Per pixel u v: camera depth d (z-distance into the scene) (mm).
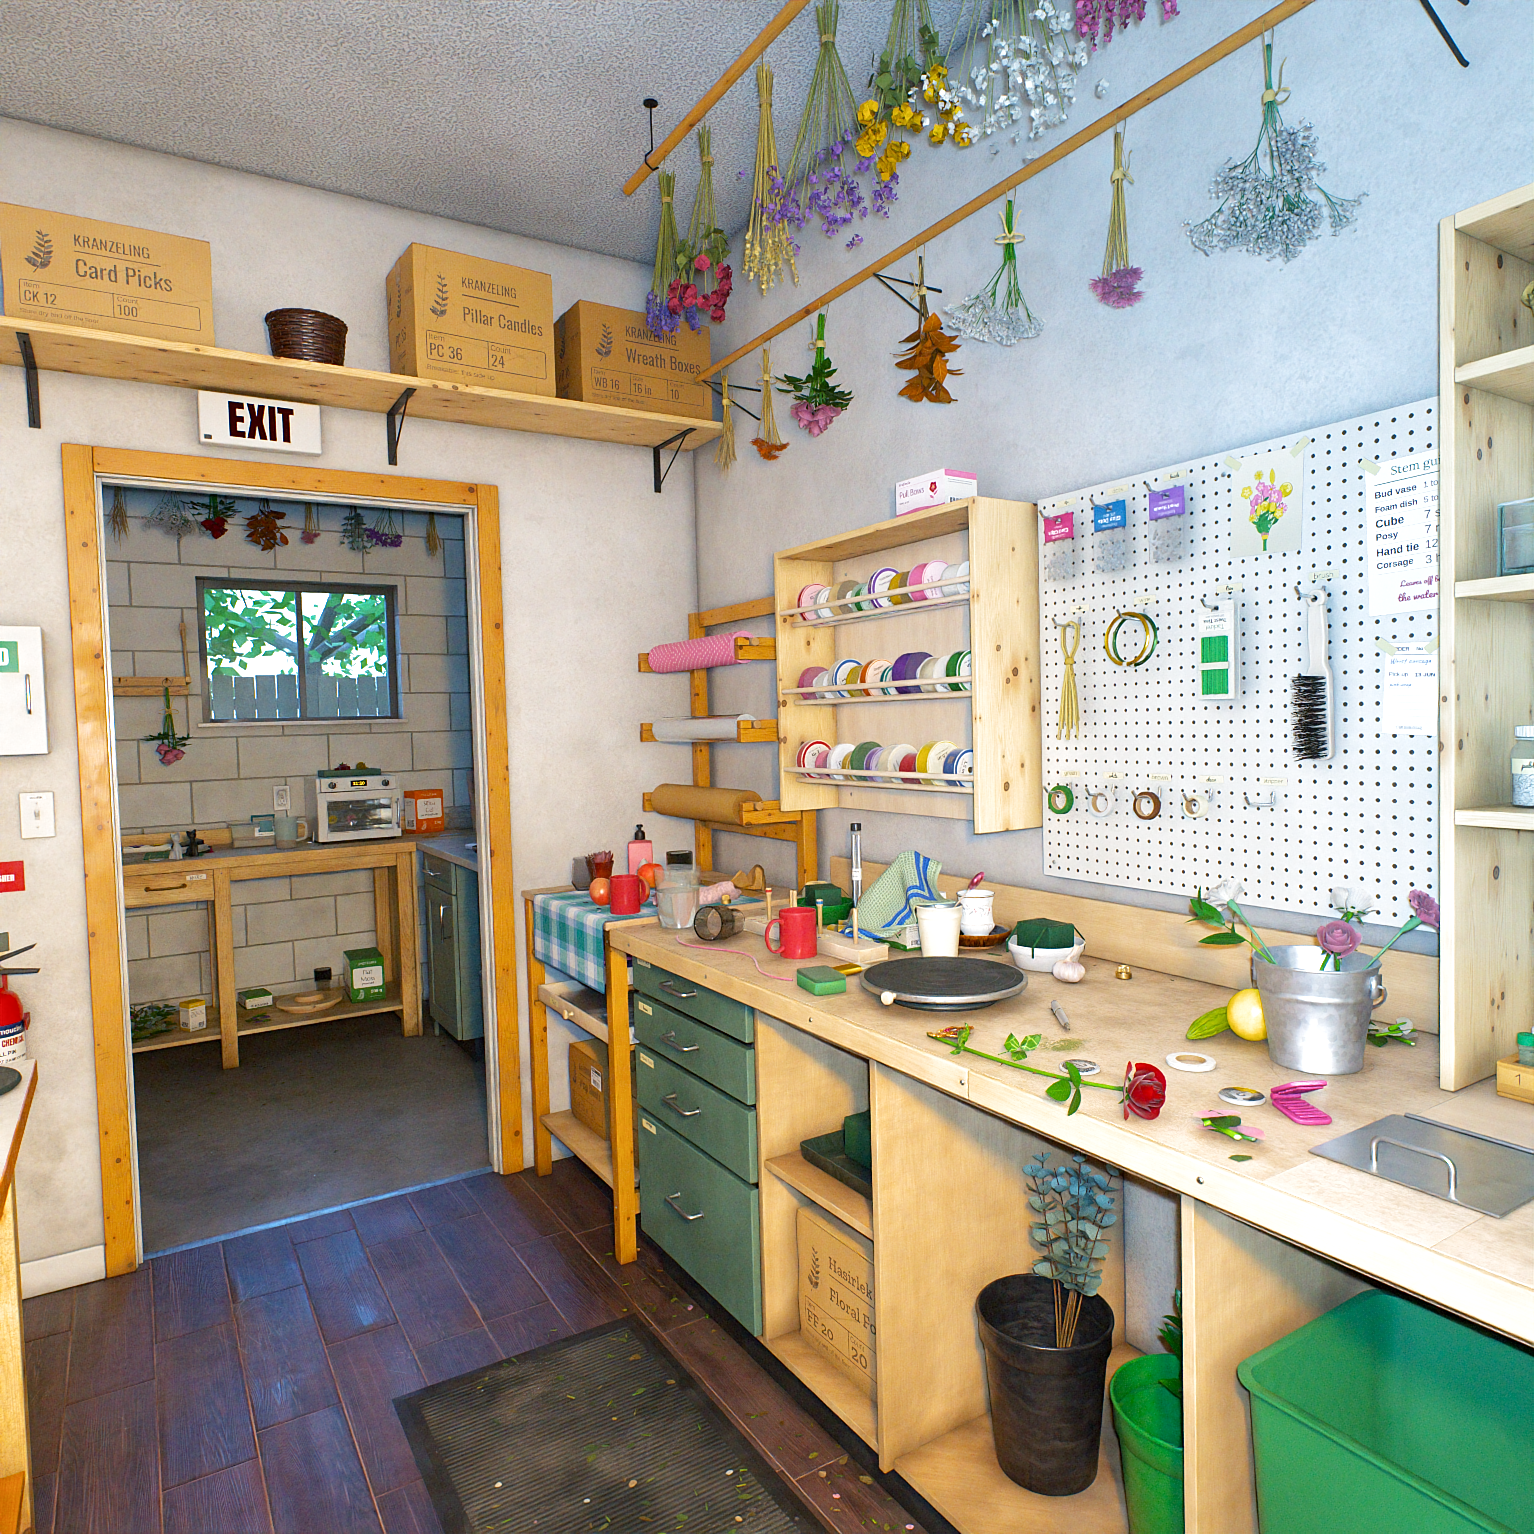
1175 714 1934
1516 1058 1338
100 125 2595
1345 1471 1123
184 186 2752
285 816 5010
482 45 2330
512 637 3248
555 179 2909
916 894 2212
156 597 4707
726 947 2330
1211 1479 1265
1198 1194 1162
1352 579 1645
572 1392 2181
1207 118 1863
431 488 3094
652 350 3166
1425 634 1556
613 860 3296
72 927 2655
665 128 2674
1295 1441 1171
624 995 2684
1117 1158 1256
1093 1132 1287
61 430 2621
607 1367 2262
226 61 2361
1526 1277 910
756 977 2050
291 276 2894
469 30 2279
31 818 2600
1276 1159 1161
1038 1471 1703
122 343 2440
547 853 3324
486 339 2897
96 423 2660
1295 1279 1351
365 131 2652
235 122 2597
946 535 2472
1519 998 1435
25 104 2501
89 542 2645
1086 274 2108
